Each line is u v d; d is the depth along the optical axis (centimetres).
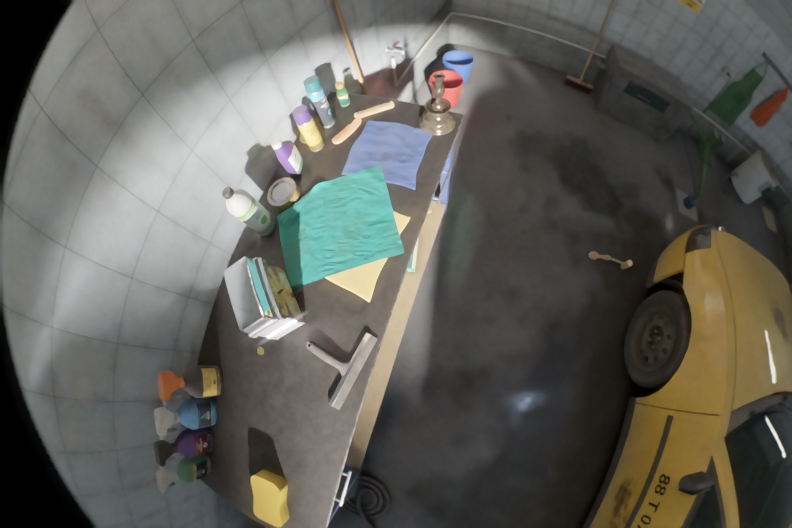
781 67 78.4
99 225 26.8
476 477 130.5
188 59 37.6
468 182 196.0
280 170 93.1
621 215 194.5
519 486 128.0
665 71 188.1
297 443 62.5
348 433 65.3
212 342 70.1
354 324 76.4
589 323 165.4
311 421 65.5
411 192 91.5
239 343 71.2
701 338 89.6
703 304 95.8
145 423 37.8
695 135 236.7
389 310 78.3
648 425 99.7
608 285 174.7
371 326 76.5
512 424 143.1
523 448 137.6
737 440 57.1
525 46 239.4
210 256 71.4
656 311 139.6
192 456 45.1
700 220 200.5
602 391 149.9
